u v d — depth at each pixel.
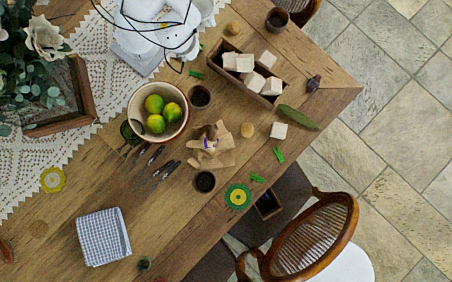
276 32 1.439
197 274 1.691
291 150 1.435
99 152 1.436
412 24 2.298
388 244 2.160
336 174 2.203
